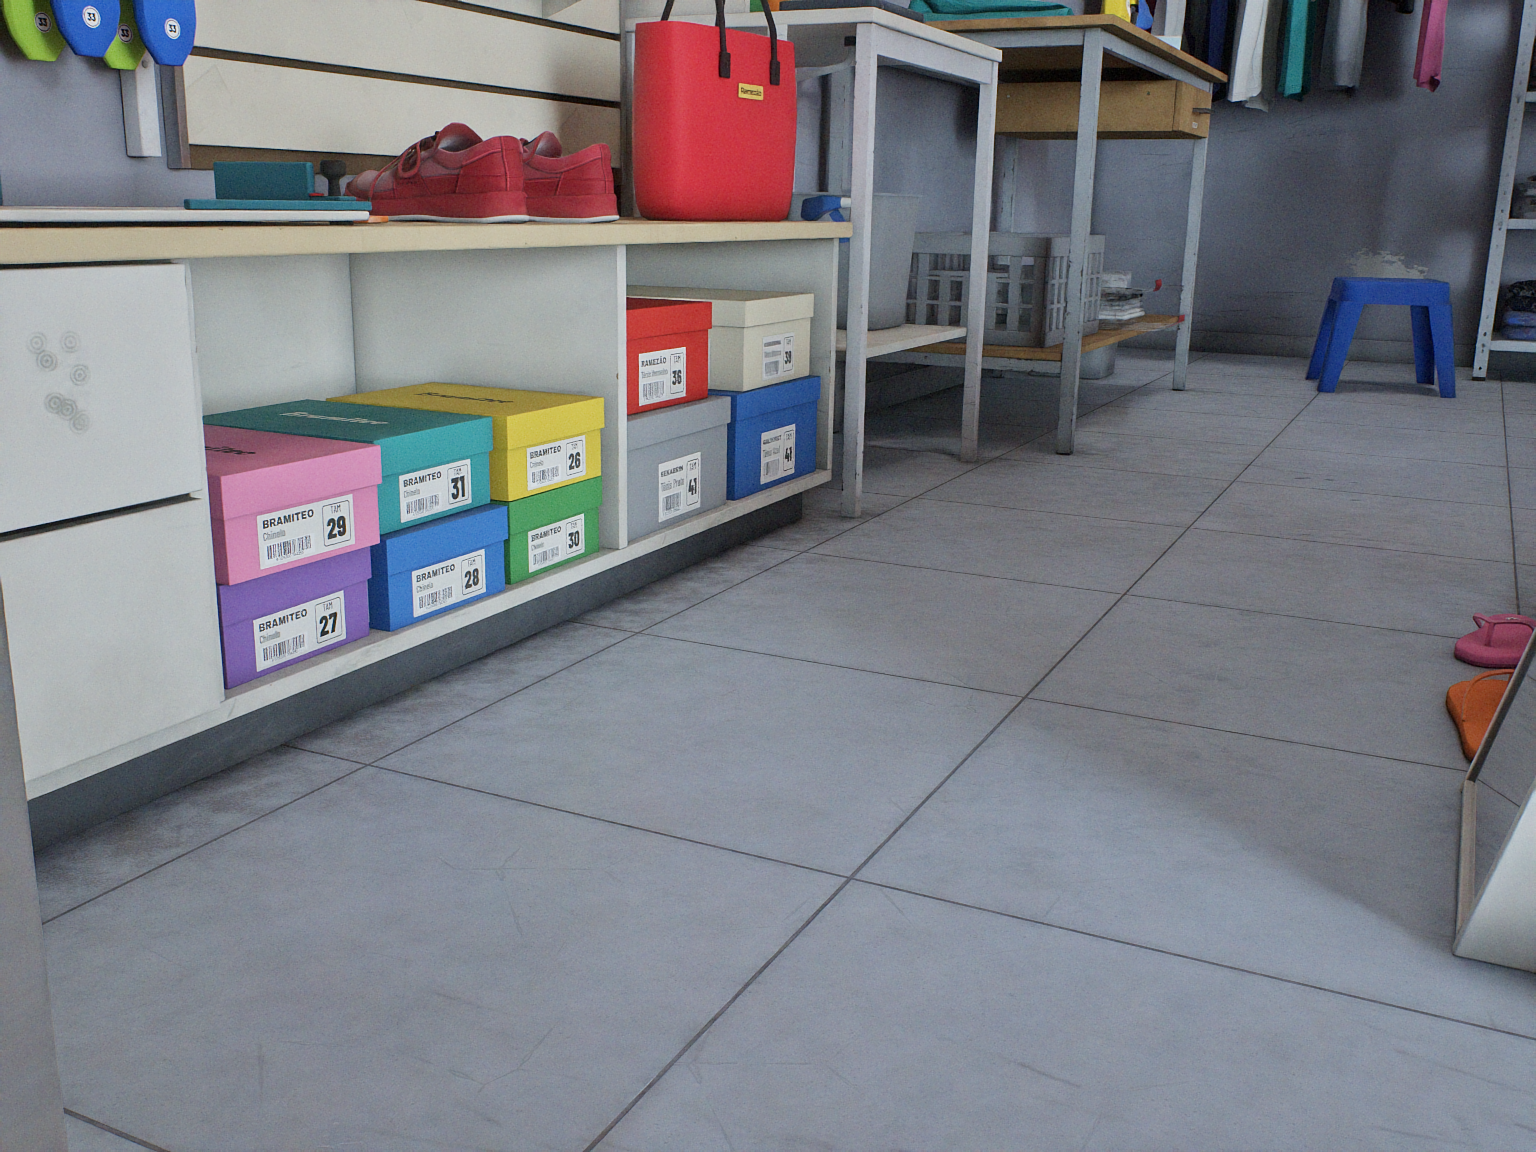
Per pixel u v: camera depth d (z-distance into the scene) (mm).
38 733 982
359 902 992
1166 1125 765
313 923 962
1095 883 1039
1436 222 4606
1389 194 4648
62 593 985
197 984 885
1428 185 4593
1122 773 1243
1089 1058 825
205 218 1076
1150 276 5036
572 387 1658
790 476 2117
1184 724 1364
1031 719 1371
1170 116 3364
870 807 1163
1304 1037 849
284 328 1683
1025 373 4251
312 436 1332
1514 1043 847
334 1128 751
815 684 1460
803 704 1401
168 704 1081
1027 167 4312
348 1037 832
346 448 1260
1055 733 1335
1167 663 1548
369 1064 807
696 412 1827
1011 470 2672
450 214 1440
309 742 1281
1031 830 1126
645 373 1742
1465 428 3304
